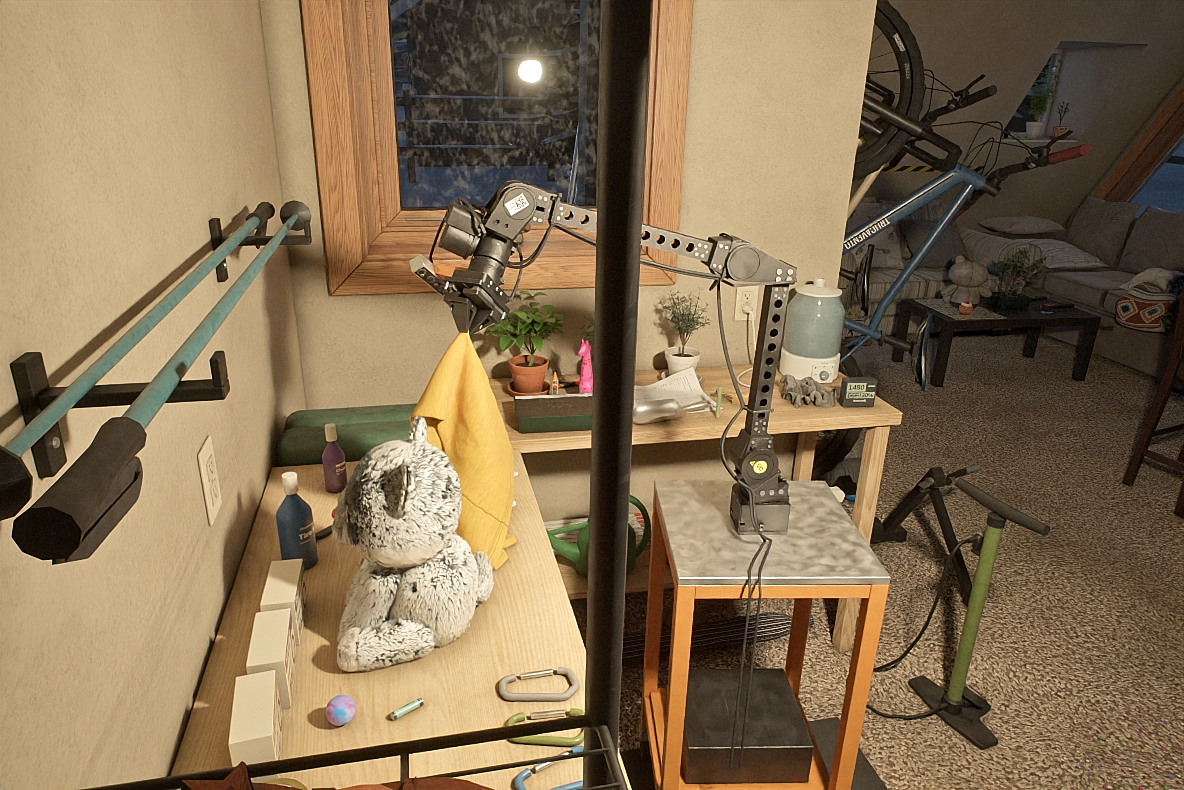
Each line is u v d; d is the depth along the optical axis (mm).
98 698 733
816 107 2229
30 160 664
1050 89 5716
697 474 2583
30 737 607
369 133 2130
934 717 2170
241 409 1398
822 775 1700
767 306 1406
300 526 1259
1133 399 4509
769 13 2109
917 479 3513
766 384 1453
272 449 1667
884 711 2187
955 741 2091
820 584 1421
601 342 435
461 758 938
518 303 2245
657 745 1787
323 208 2024
